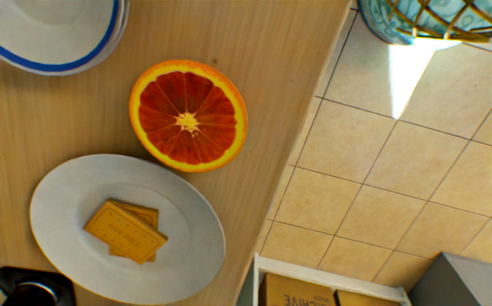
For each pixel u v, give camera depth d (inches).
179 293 11.22
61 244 10.52
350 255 57.63
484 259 56.26
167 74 6.57
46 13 7.00
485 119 43.81
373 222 53.63
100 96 8.35
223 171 9.27
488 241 54.22
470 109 43.20
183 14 7.26
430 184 49.36
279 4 7.04
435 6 31.27
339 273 60.05
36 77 8.19
